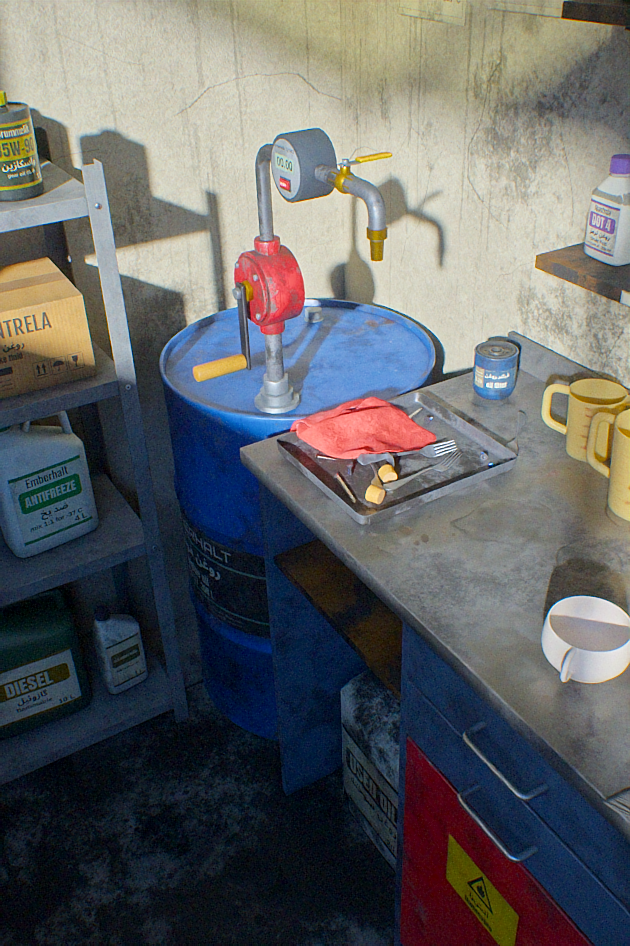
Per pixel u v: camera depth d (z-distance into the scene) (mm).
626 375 1548
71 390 1659
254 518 1790
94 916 1789
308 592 1555
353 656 1900
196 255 2030
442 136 1772
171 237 1979
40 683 2033
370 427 1515
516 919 1221
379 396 1732
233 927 1760
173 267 2014
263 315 1562
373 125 1959
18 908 1809
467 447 1496
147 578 2387
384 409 1547
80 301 1624
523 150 1595
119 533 1925
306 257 2181
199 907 1797
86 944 1742
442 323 1963
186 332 1996
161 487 2274
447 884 1386
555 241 1596
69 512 1871
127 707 2138
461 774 1227
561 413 1585
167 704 2154
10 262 1826
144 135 1847
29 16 1641
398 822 1491
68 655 2035
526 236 1655
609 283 1184
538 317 1694
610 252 1225
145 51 1772
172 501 2312
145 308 2025
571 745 981
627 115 1383
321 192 1362
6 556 1872
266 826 1946
